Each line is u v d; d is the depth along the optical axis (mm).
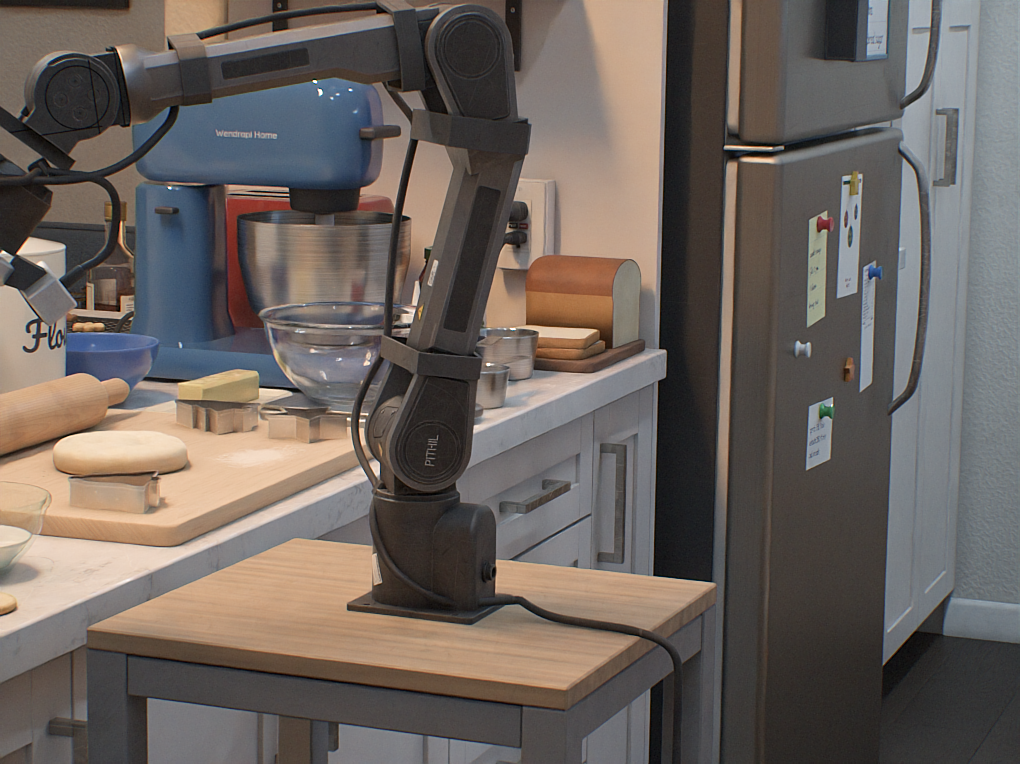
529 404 2866
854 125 3673
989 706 4958
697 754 1935
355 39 1761
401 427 1797
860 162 3715
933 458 5185
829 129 3531
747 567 3391
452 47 1762
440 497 1827
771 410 3352
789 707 3544
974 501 5442
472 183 1803
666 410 3401
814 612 3645
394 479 1817
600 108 3304
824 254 3547
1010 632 5442
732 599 3405
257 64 1745
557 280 3225
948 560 5388
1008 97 5295
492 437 2737
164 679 1765
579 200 3333
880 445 3983
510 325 3393
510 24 3327
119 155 6070
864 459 3882
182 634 1766
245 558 2195
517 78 3339
